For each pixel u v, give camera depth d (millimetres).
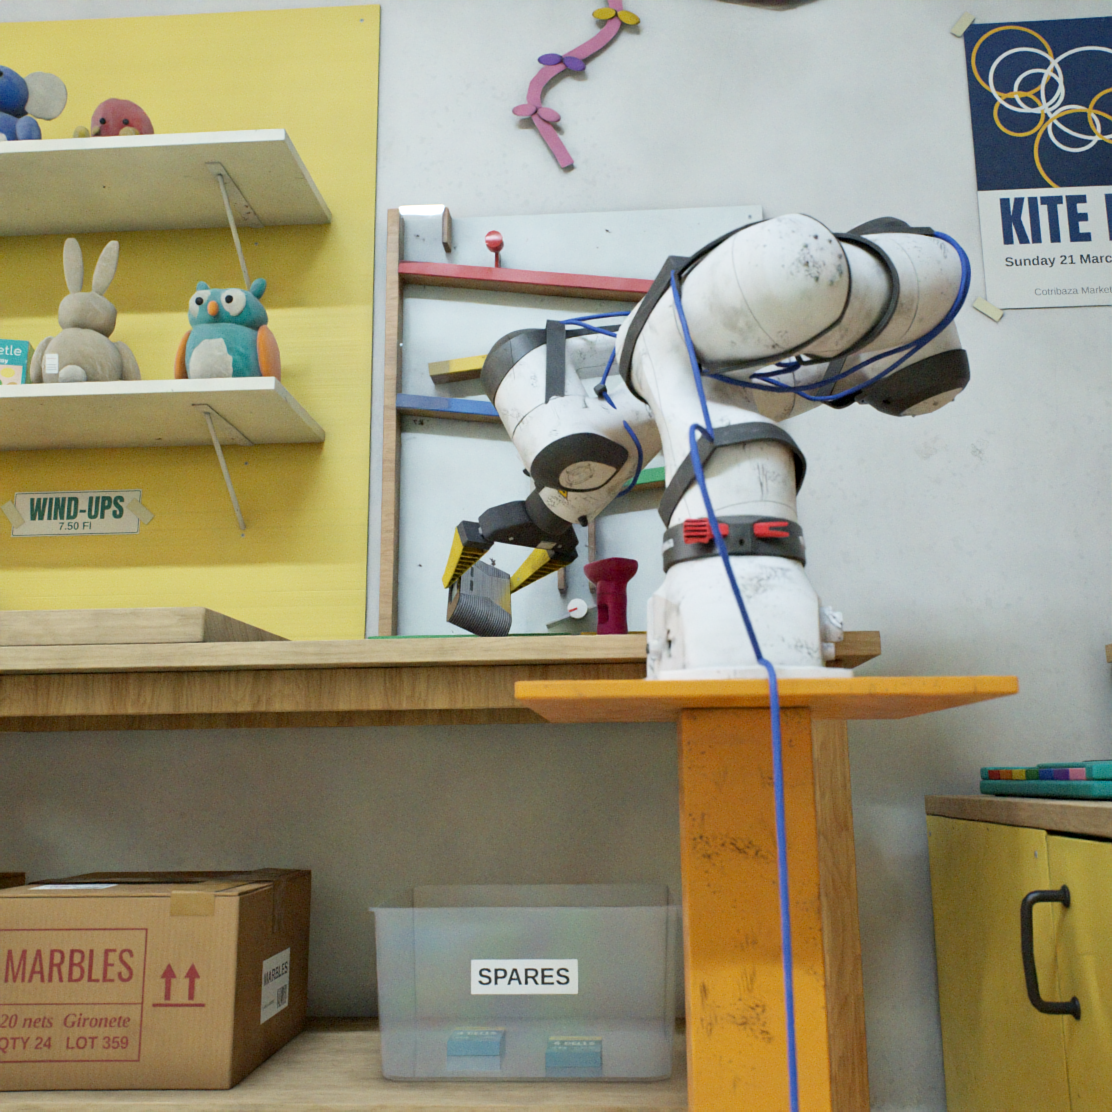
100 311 1605
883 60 1776
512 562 1642
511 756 1601
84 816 1624
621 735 1596
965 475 1638
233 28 1857
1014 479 1632
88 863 1610
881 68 1774
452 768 1603
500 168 1782
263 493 1696
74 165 1604
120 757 1637
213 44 1853
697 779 863
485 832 1582
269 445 1710
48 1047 1193
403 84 1823
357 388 1719
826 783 1140
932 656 1590
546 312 1715
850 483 1647
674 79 1793
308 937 1488
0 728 1594
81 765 1638
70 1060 1190
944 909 1435
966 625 1596
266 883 1326
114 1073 1186
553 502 1266
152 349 1753
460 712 1556
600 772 1588
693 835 855
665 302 974
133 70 1853
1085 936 978
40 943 1215
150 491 1708
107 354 1587
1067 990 1022
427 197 1781
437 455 1682
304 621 1653
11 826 1628
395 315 1691
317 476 1696
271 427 1634
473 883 1570
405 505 1669
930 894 1529
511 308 1720
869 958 1518
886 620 1604
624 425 1170
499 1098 1139
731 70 1790
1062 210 1704
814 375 1225
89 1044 1193
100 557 1692
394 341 1683
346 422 1710
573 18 1826
